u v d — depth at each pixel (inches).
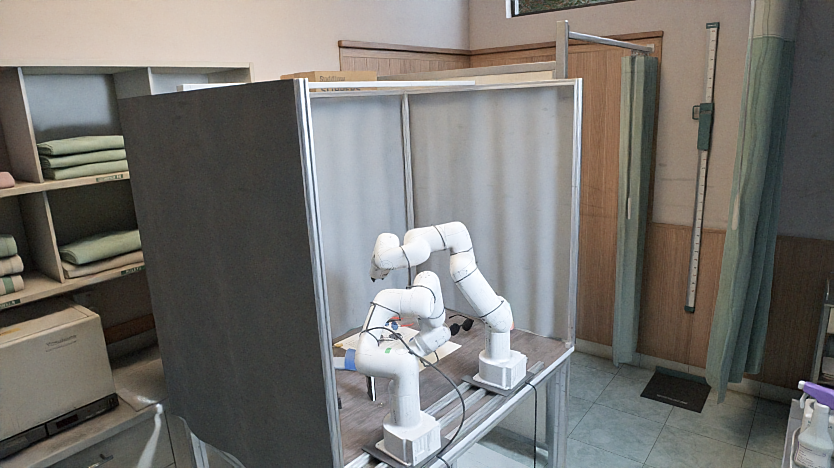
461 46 145.56
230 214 44.98
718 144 115.50
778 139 89.26
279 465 49.72
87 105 74.01
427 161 91.14
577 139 71.21
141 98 52.02
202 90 43.71
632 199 116.53
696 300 125.30
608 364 140.04
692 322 126.97
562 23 79.86
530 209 79.80
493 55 144.24
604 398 124.48
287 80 36.31
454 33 142.28
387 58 122.00
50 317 62.89
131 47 78.02
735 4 107.63
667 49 117.64
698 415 115.63
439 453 53.31
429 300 58.26
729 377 102.10
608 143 130.30
